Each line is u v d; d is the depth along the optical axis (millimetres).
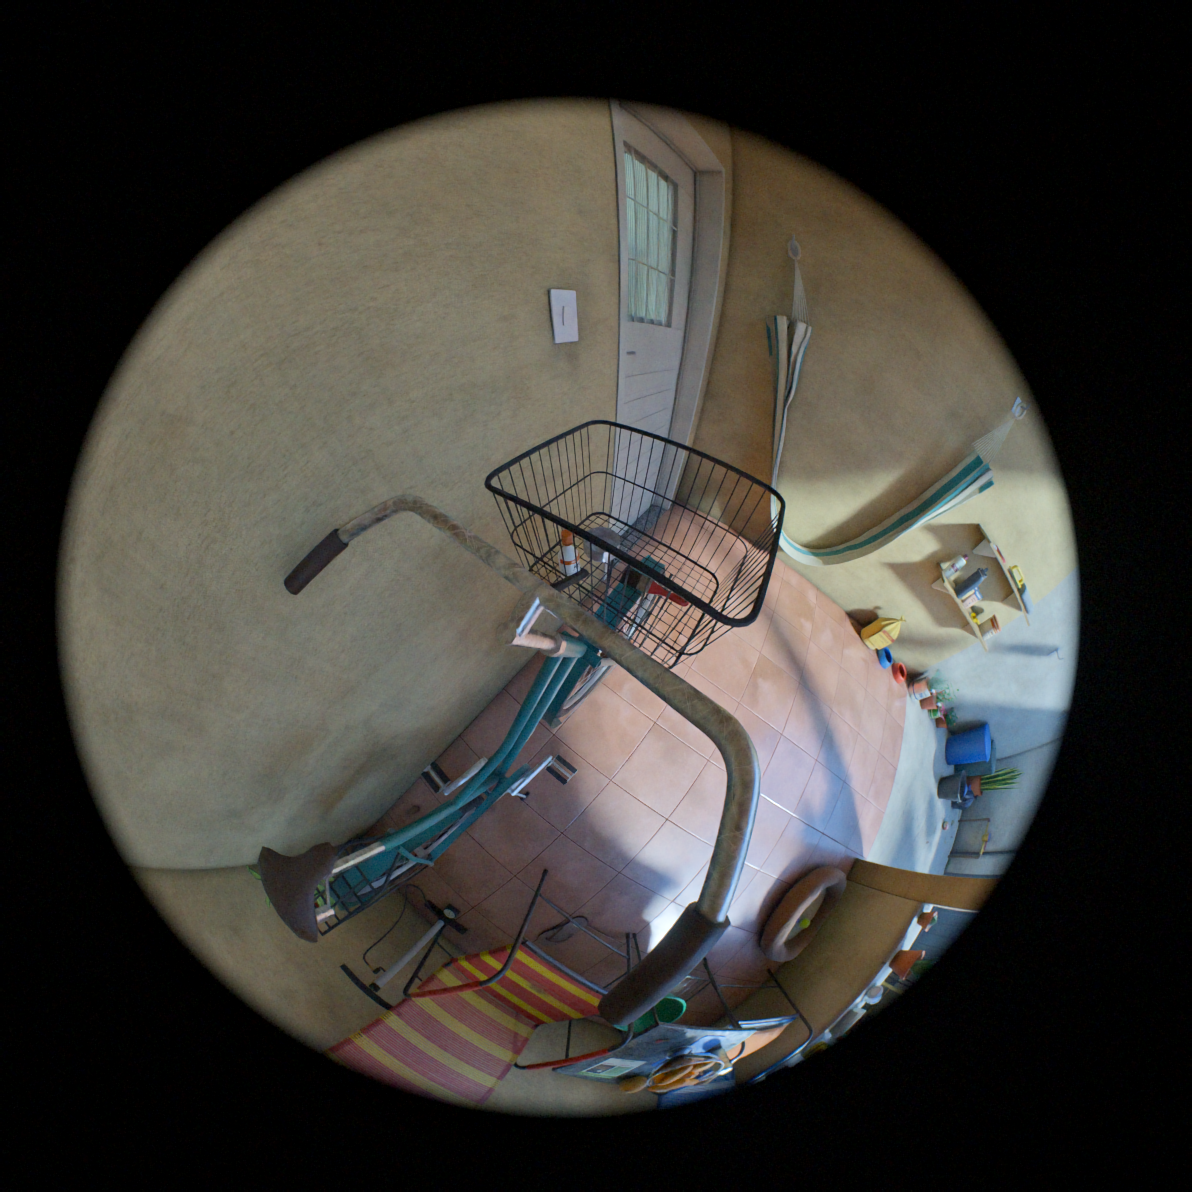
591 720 1047
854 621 1115
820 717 884
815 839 552
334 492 232
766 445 975
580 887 659
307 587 259
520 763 967
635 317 476
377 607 397
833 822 563
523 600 227
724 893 62
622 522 543
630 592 564
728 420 1029
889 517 606
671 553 1473
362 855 210
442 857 723
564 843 777
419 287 118
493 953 280
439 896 602
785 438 861
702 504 1609
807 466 868
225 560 128
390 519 333
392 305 118
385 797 749
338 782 471
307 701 322
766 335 513
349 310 88
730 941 354
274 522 176
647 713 1041
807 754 808
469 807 585
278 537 189
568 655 399
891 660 867
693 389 903
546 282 205
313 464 186
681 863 672
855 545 851
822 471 814
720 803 790
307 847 382
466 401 303
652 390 824
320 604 291
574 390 443
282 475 157
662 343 643
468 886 651
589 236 140
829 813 601
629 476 1161
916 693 671
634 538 1548
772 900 435
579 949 460
